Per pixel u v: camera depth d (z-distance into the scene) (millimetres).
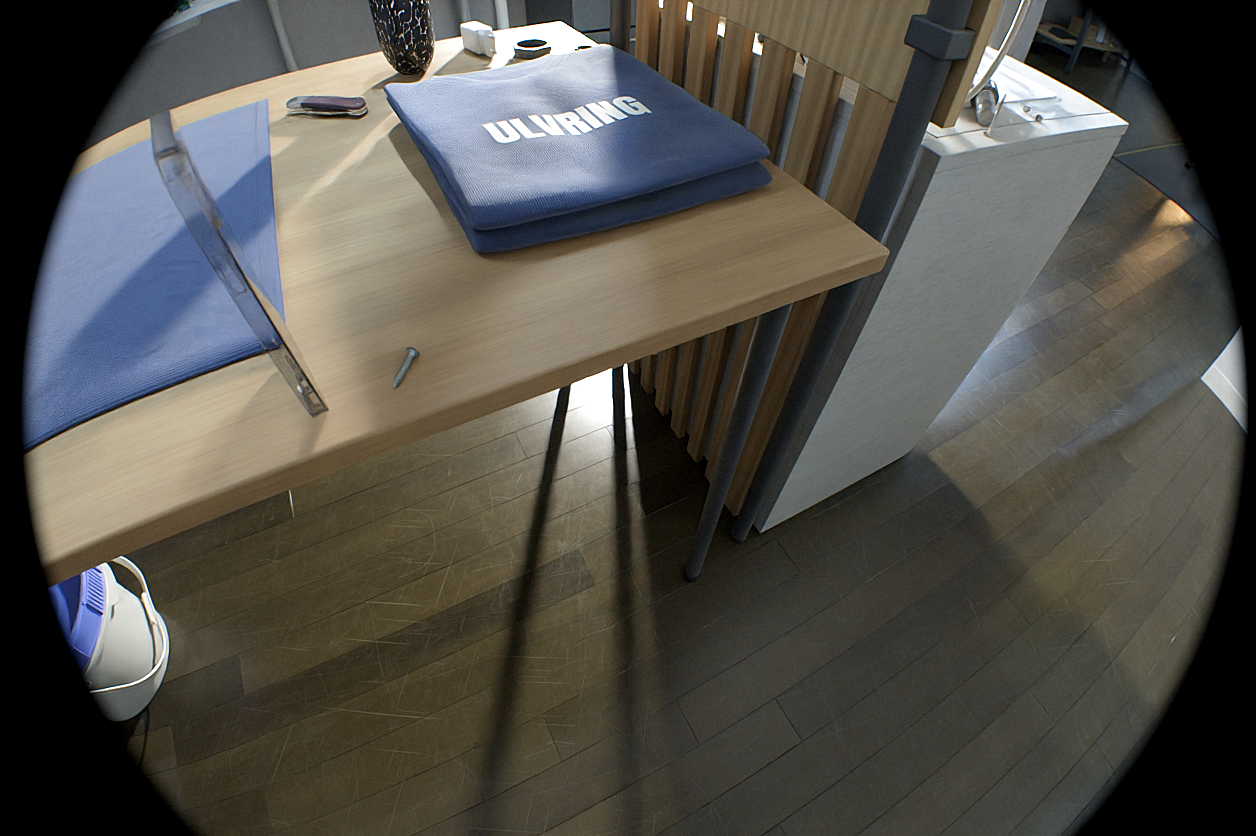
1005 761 819
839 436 872
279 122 558
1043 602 999
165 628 902
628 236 421
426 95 515
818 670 923
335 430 297
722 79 645
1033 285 1655
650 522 1096
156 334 336
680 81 748
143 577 895
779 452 808
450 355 335
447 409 312
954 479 1180
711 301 375
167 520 263
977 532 1097
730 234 427
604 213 418
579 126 481
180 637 902
